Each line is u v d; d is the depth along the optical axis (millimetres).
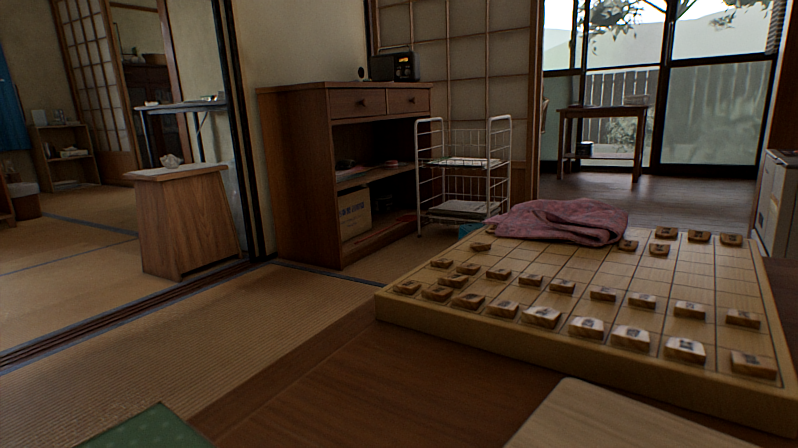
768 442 301
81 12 4259
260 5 1899
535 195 2311
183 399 1093
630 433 283
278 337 1367
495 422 333
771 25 2894
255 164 1964
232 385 1138
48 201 3951
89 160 4703
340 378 398
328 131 1733
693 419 326
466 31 2281
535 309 421
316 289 1713
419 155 2507
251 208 2010
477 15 2230
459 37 2289
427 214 2504
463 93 2375
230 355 1280
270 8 1945
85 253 2341
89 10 4136
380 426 336
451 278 501
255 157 1960
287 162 1902
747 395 310
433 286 505
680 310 409
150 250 1935
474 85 2330
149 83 4941
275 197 2001
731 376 321
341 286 1729
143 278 1931
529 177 2267
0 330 1514
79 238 2647
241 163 1936
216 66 3345
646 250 582
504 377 387
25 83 4354
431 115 2420
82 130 4616
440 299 463
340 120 1786
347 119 1823
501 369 398
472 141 2416
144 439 249
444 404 356
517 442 281
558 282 481
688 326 391
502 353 418
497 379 384
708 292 454
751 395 309
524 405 350
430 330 462
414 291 490
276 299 1642
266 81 1968
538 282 487
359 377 398
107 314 1592
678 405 338
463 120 2389
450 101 2427
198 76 3491
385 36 2543
